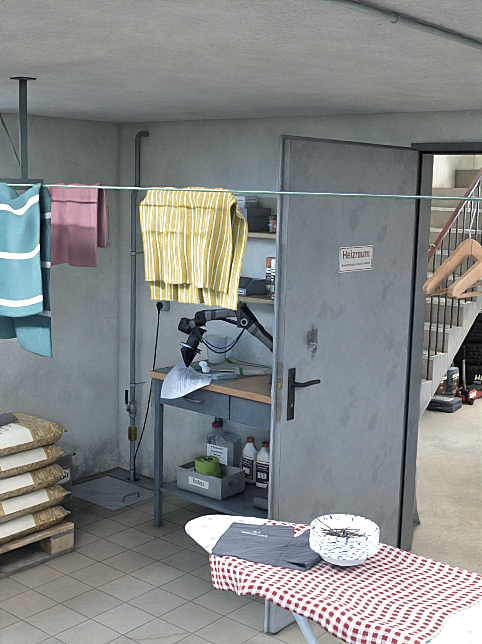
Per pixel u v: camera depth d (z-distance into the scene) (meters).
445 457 6.019
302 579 2.112
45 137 4.907
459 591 2.066
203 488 4.527
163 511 4.904
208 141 4.876
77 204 2.946
